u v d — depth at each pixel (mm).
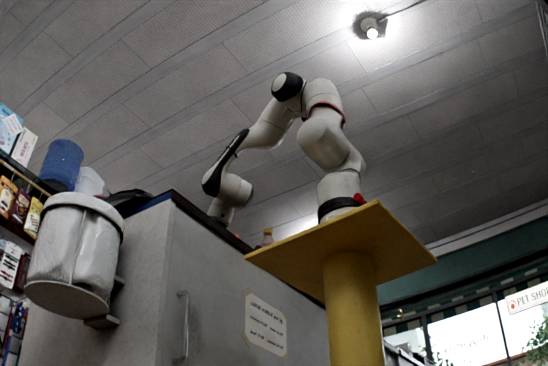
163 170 4246
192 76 3415
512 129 3905
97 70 3312
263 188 4494
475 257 5031
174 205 1106
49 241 889
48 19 2902
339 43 3210
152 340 883
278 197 4607
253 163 4208
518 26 3026
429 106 3695
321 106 1339
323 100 1355
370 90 3562
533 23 2993
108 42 3116
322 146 1201
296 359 1332
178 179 4358
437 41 3181
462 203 4800
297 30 3124
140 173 4276
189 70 3370
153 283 975
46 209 1003
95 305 908
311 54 3286
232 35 3139
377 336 911
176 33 3105
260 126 1570
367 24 3054
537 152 4162
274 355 1238
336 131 1223
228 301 1156
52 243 884
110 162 4137
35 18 2882
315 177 4384
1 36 2964
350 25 3089
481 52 3241
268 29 3113
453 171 4365
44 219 946
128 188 4444
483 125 3867
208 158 4139
